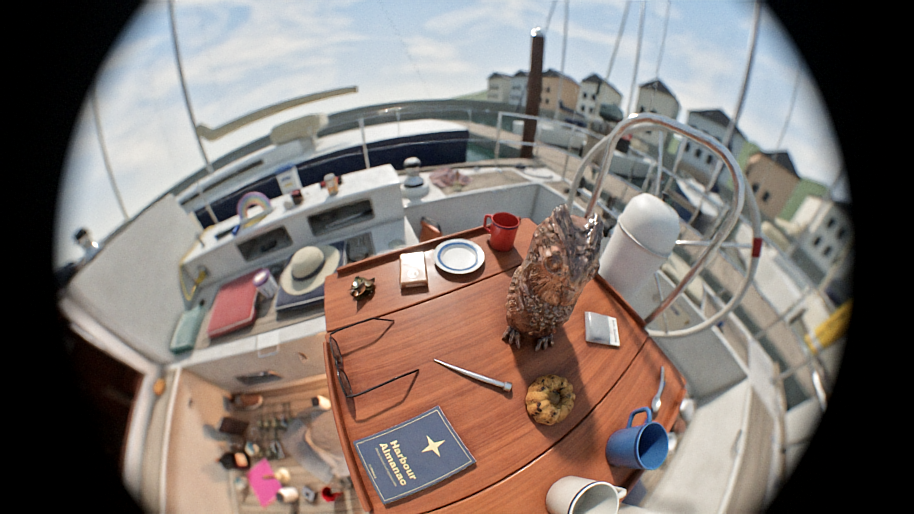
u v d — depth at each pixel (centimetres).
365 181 112.4
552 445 22.5
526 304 31.6
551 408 24.3
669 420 17.5
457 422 26.7
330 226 113.5
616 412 23.8
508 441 23.7
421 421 25.8
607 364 32.0
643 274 40.2
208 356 42.5
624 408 23.9
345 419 25.0
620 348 34.2
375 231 115.4
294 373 76.5
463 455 21.5
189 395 29.6
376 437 22.8
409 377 32.8
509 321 39.4
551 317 29.8
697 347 61.9
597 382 29.5
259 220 84.3
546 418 24.1
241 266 84.5
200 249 64.2
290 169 174.0
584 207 147.5
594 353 34.5
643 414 21.5
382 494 15.3
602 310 42.7
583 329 39.4
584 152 158.8
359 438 22.9
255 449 40.7
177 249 51.7
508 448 22.7
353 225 113.0
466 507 15.0
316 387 80.5
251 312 62.1
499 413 27.7
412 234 113.1
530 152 506.3
